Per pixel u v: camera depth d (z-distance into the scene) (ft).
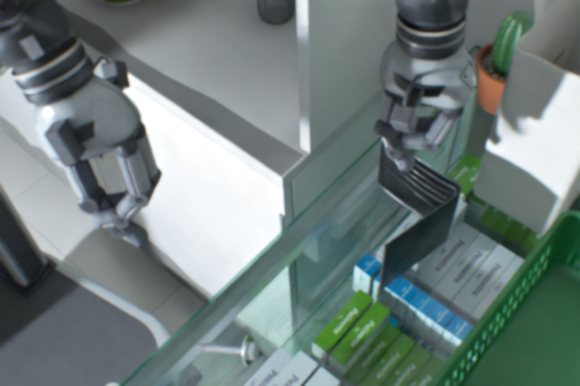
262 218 3.624
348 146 3.555
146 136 1.878
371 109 3.531
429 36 1.831
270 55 3.669
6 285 5.066
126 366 4.651
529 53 2.096
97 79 1.753
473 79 1.955
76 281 5.074
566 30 2.536
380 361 2.937
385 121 2.215
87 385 4.574
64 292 5.017
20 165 6.904
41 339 4.790
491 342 2.325
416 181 2.538
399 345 2.979
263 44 3.725
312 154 3.270
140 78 3.596
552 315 2.398
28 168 6.876
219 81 3.561
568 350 2.315
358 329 2.910
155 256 5.703
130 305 4.952
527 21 2.663
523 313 2.408
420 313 2.961
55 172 6.318
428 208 2.585
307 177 3.365
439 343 3.047
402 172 2.578
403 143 2.204
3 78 5.503
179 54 3.700
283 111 3.416
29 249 4.856
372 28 3.057
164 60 3.675
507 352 2.321
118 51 3.733
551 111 2.185
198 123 3.404
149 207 4.924
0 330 4.840
